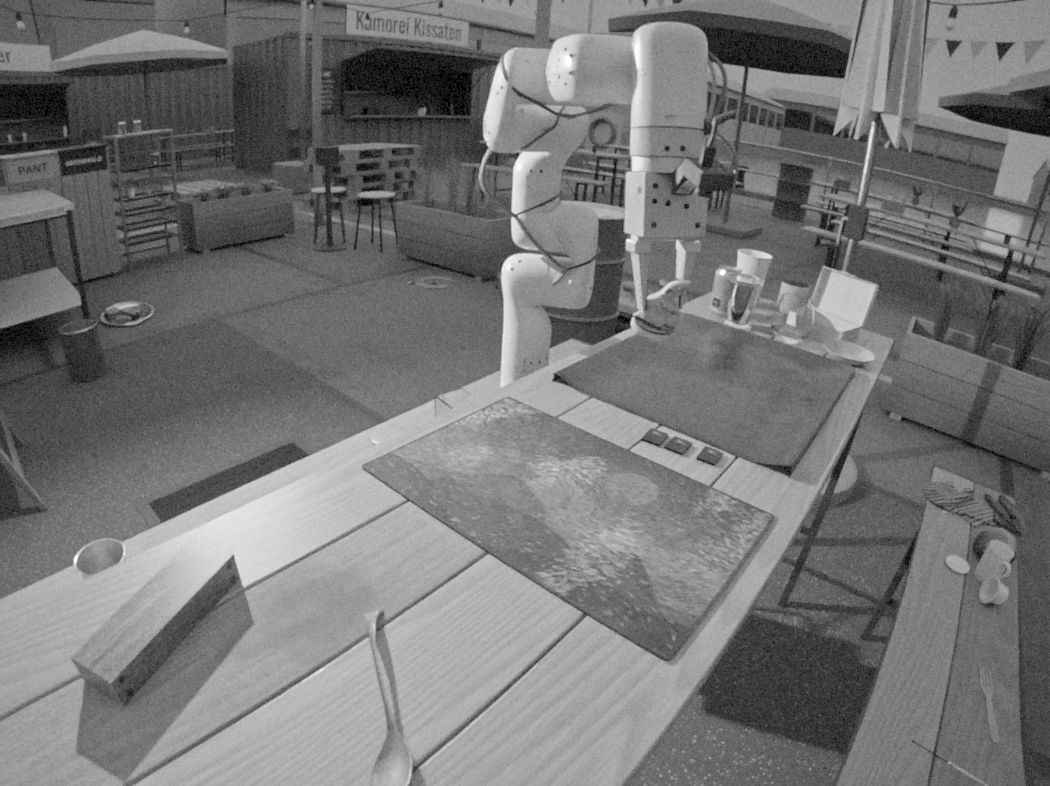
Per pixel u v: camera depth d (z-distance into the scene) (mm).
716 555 608
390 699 434
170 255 4643
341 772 370
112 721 368
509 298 1104
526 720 426
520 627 513
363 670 457
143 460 1963
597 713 434
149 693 399
